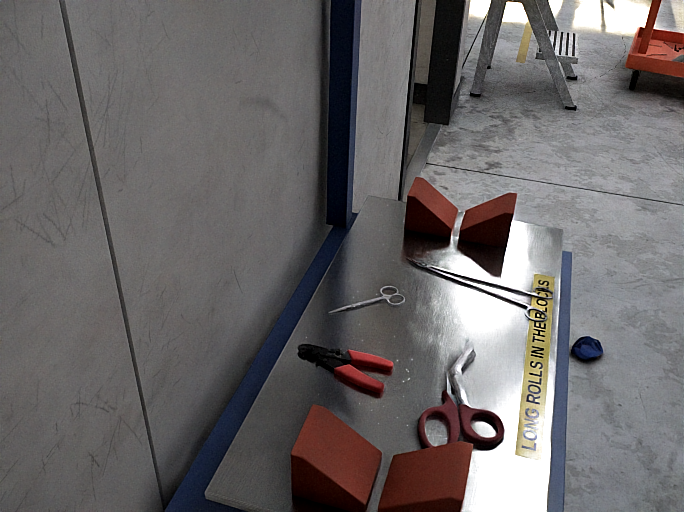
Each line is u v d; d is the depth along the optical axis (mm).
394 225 1127
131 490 698
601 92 3368
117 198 569
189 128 669
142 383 676
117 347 616
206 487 751
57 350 528
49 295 506
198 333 787
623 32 4261
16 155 444
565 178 2591
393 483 677
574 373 1713
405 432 763
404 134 1911
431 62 2833
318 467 654
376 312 937
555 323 929
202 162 712
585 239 2236
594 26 4353
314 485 668
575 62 3066
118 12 521
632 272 2088
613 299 1972
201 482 756
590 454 1502
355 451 695
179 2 605
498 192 2483
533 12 2978
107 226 565
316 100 1056
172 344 726
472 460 734
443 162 2671
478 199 2435
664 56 3450
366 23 1266
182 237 700
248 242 888
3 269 453
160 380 714
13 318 472
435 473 654
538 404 804
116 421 640
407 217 1101
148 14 561
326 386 818
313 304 948
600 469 1469
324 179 1190
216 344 848
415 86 3120
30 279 481
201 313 785
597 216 2362
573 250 2179
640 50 3283
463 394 805
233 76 745
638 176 2625
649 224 2329
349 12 989
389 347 879
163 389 726
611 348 1795
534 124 3010
